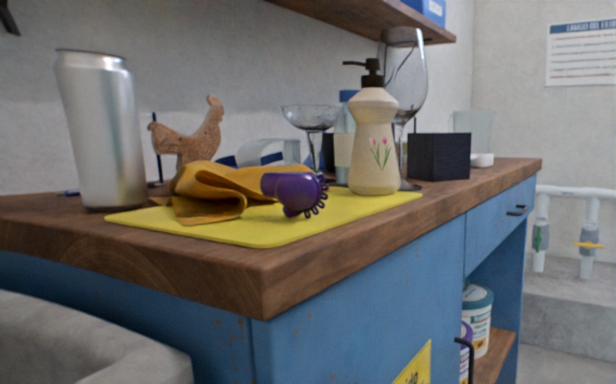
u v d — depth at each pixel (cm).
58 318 32.7
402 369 50.5
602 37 201.0
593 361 169.5
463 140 73.2
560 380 156.9
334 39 118.9
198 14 79.9
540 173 227.8
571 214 224.5
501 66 227.0
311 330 33.2
